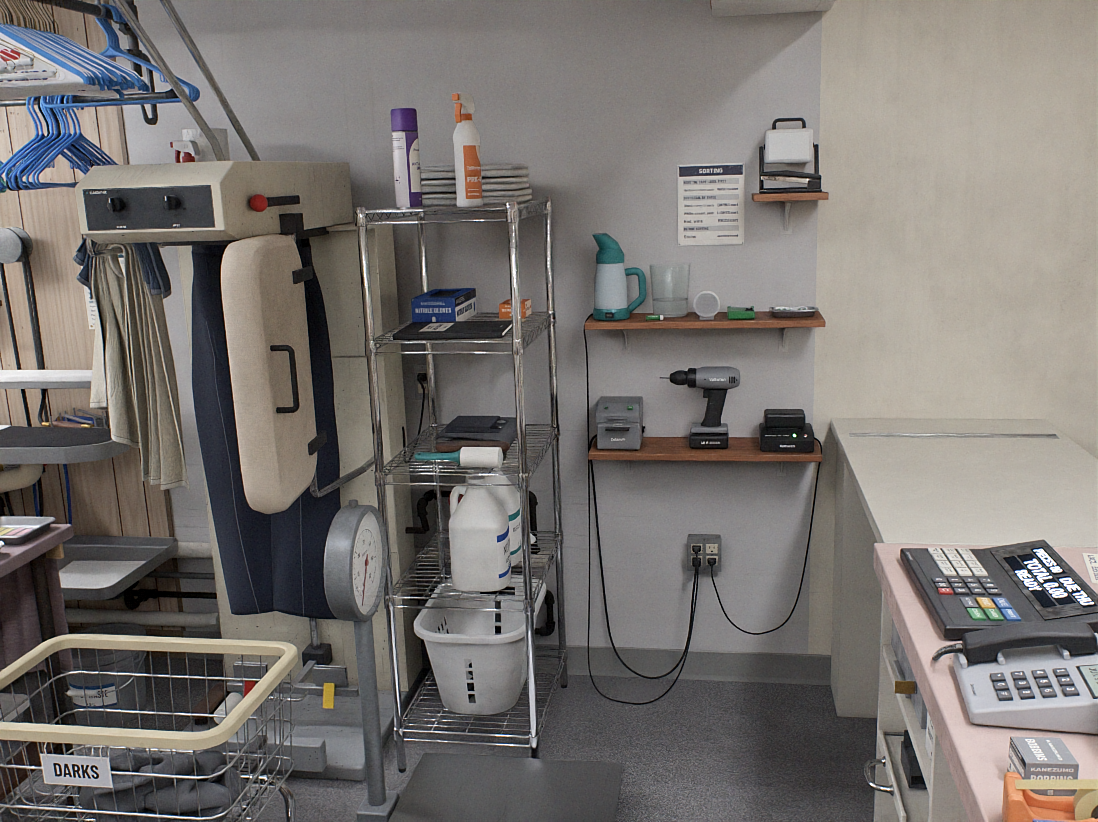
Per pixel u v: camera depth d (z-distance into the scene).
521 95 3.003
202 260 2.681
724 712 3.117
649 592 3.288
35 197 3.307
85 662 3.073
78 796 2.162
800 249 2.980
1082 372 2.937
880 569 1.970
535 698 2.748
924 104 2.843
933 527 2.131
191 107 2.576
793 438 2.936
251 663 3.013
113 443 3.032
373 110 3.079
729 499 3.179
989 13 2.768
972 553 1.912
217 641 2.222
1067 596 1.678
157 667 3.536
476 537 2.712
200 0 3.084
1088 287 2.884
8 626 2.680
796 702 3.160
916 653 1.605
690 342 3.089
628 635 3.332
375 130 3.091
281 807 2.721
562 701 3.215
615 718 3.105
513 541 2.905
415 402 3.265
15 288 3.390
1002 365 2.966
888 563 1.949
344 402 3.030
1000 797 1.225
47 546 2.532
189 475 3.446
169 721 3.177
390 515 3.088
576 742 2.981
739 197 2.970
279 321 2.347
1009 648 1.472
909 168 2.886
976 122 2.833
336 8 3.028
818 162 2.832
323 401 2.775
